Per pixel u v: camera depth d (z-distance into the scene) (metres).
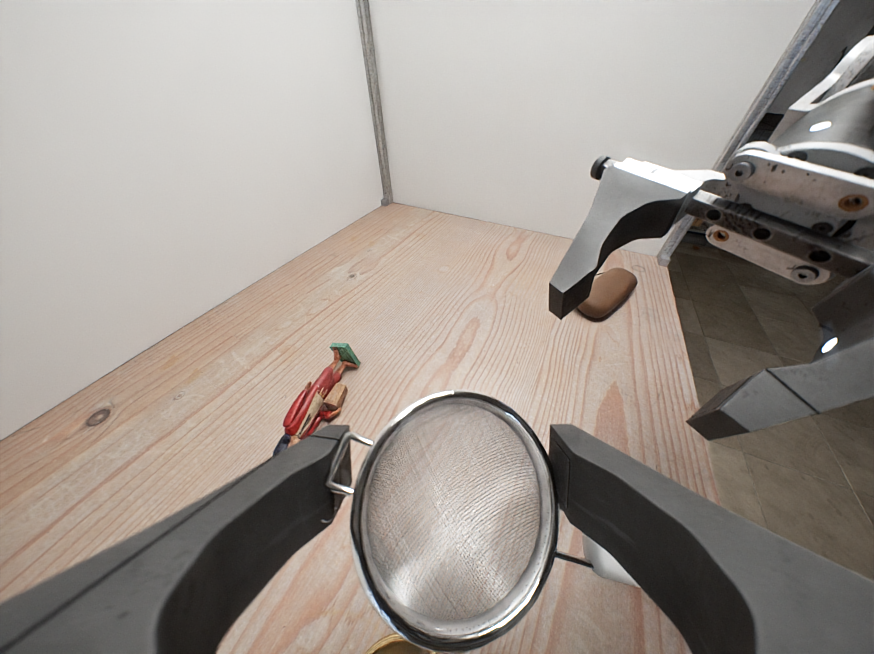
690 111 0.465
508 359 0.411
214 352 0.412
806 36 0.364
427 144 0.689
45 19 0.259
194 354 0.409
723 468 0.979
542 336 0.445
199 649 0.052
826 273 0.114
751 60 0.405
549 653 0.206
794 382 0.081
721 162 0.475
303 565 0.241
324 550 0.248
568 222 0.667
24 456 0.301
